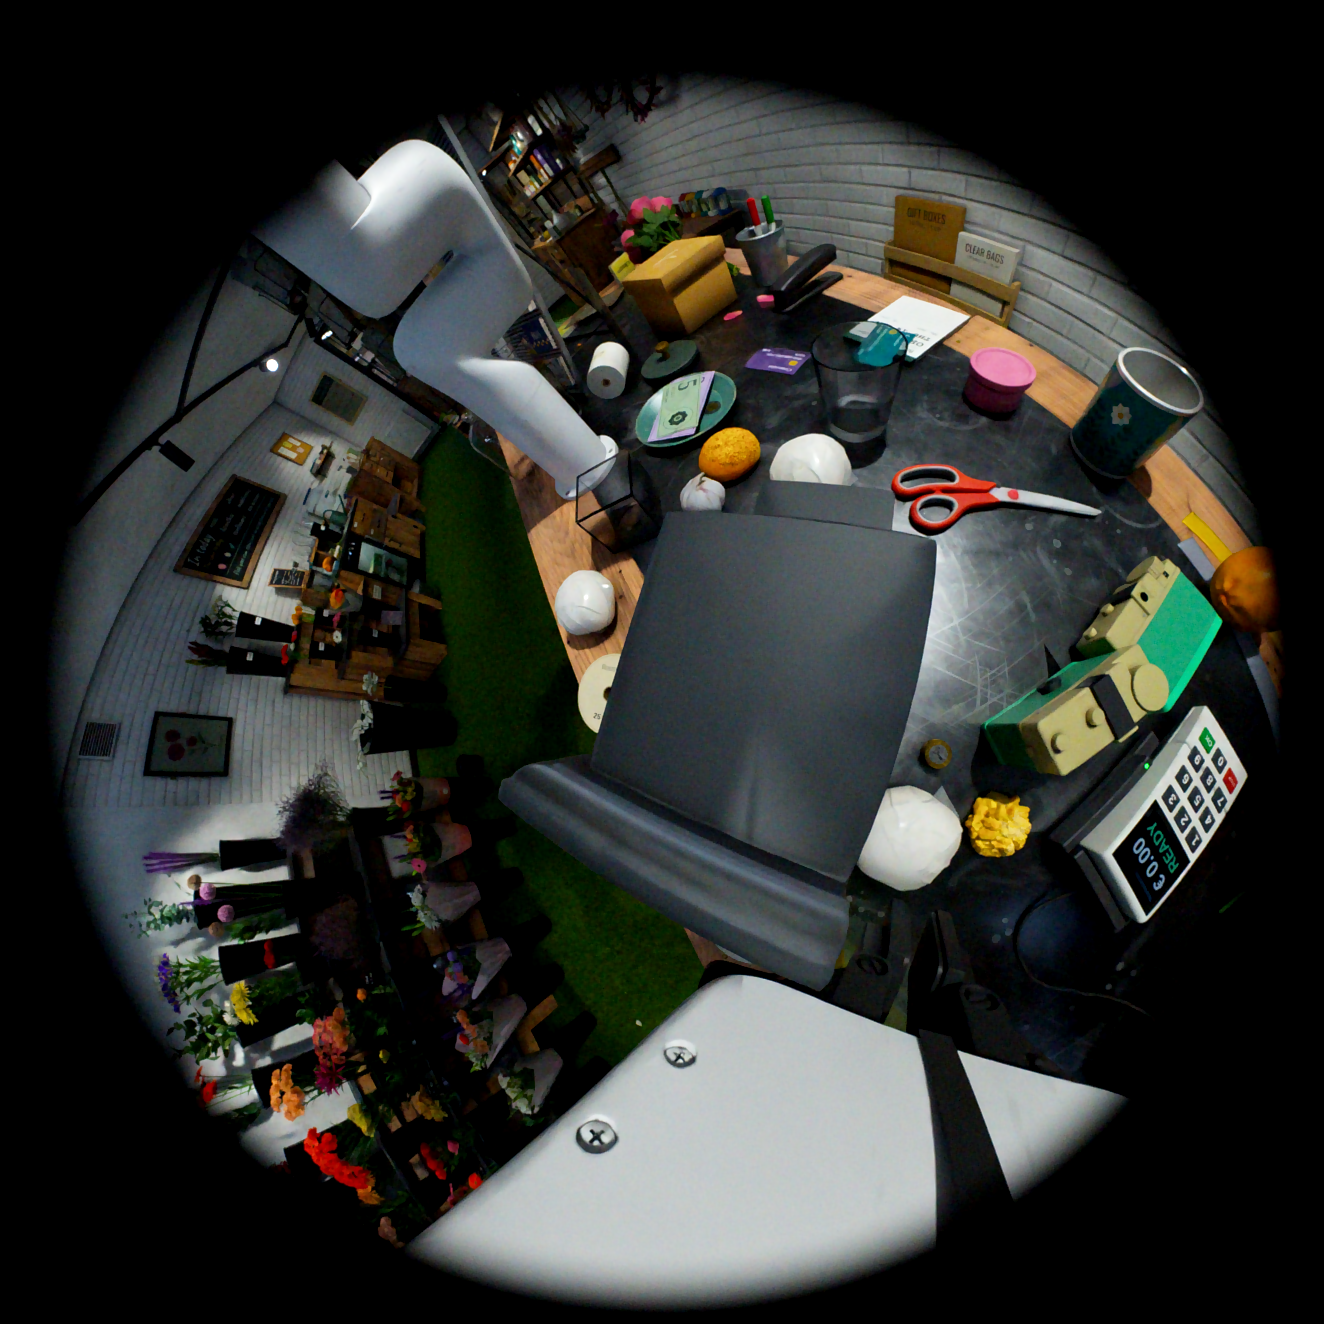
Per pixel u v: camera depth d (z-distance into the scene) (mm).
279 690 1596
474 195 97
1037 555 180
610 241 1433
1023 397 176
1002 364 159
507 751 1783
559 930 1476
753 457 299
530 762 1679
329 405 2522
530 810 88
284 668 1556
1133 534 129
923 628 66
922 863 163
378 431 3224
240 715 1292
